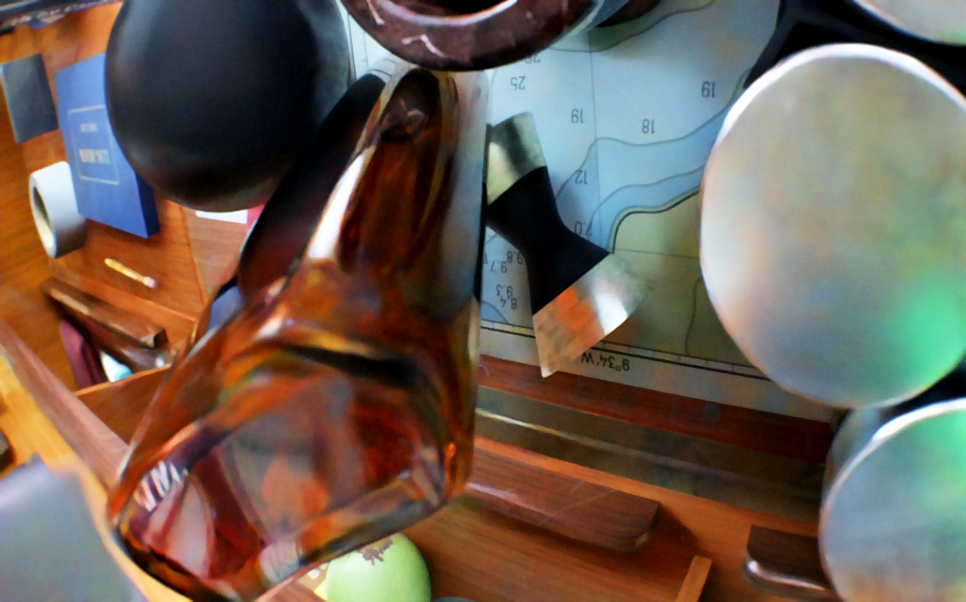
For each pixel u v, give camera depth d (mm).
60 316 814
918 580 80
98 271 621
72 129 499
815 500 232
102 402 451
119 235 539
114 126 222
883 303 72
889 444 77
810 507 234
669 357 250
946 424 71
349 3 148
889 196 66
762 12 178
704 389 246
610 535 269
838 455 90
